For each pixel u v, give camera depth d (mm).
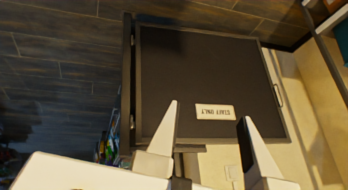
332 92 1670
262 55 1648
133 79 1363
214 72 1468
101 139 3706
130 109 1266
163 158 92
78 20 1611
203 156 1299
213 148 1344
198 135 1230
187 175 1402
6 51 1842
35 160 67
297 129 1635
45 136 3799
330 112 1671
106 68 2165
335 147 1613
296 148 1549
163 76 1353
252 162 107
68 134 3787
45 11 1518
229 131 1291
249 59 1607
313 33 1429
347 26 1266
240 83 1481
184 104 1299
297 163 1492
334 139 1625
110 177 68
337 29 1321
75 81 2330
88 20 1618
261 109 1424
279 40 1975
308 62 1886
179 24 1721
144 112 1213
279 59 1949
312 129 1684
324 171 1534
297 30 1875
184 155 1473
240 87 1465
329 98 1688
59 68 2108
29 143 4086
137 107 1207
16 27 1622
